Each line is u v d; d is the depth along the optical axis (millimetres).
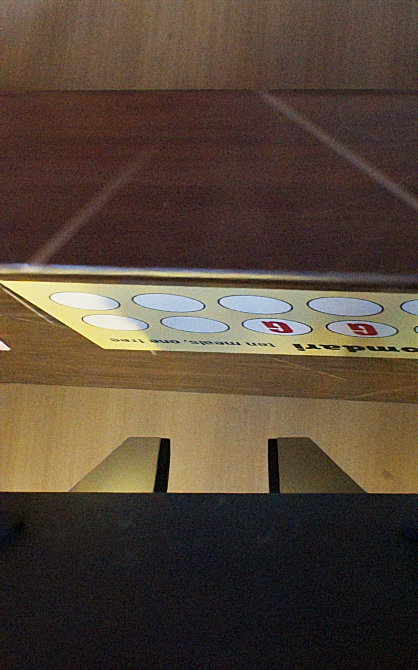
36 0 394
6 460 363
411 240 190
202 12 381
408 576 202
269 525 216
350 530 214
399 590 199
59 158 206
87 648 186
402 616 193
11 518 215
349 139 196
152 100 205
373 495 224
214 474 349
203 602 196
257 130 200
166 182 201
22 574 203
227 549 209
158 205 200
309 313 256
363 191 194
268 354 299
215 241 197
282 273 194
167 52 380
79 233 202
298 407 348
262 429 349
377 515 218
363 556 207
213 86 374
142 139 203
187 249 198
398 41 365
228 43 376
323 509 220
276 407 349
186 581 201
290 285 195
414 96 195
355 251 192
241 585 200
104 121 206
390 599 197
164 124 203
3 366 343
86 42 387
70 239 202
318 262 193
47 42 390
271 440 299
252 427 349
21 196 206
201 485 349
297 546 210
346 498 224
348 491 274
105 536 213
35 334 302
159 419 356
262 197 197
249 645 187
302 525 216
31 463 361
